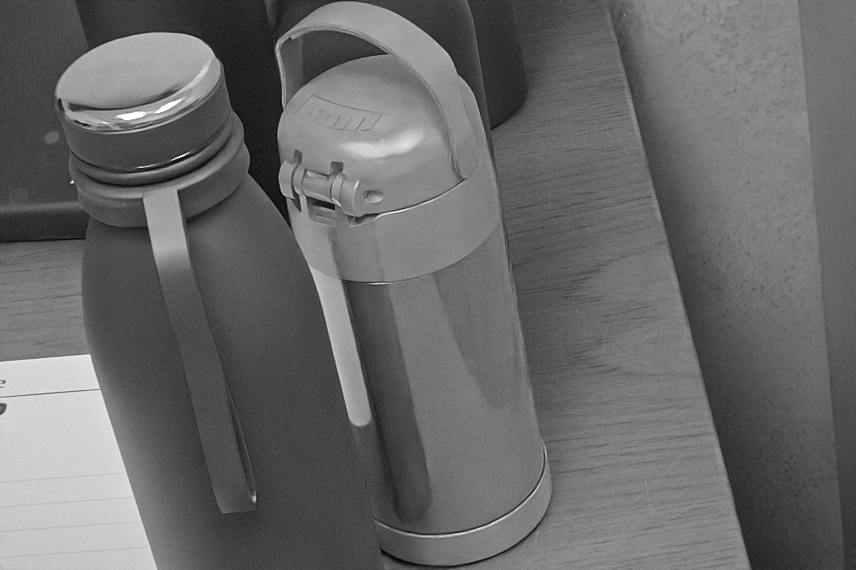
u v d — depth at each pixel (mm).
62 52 1109
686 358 923
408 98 762
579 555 843
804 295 1479
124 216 678
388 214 759
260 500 727
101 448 936
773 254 1459
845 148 1247
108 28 902
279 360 706
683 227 1444
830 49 1240
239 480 704
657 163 1415
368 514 773
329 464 739
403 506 836
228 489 706
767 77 1385
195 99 664
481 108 858
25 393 973
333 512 747
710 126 1402
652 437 888
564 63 1114
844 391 1431
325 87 775
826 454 1556
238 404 705
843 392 1437
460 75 838
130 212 677
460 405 807
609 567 836
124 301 693
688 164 1417
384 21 751
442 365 796
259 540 736
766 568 1612
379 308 781
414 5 819
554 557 845
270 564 742
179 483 724
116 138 662
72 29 1117
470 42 841
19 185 1063
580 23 1142
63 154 1069
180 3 890
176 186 672
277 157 949
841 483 1530
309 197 770
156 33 692
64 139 1075
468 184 769
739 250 1456
